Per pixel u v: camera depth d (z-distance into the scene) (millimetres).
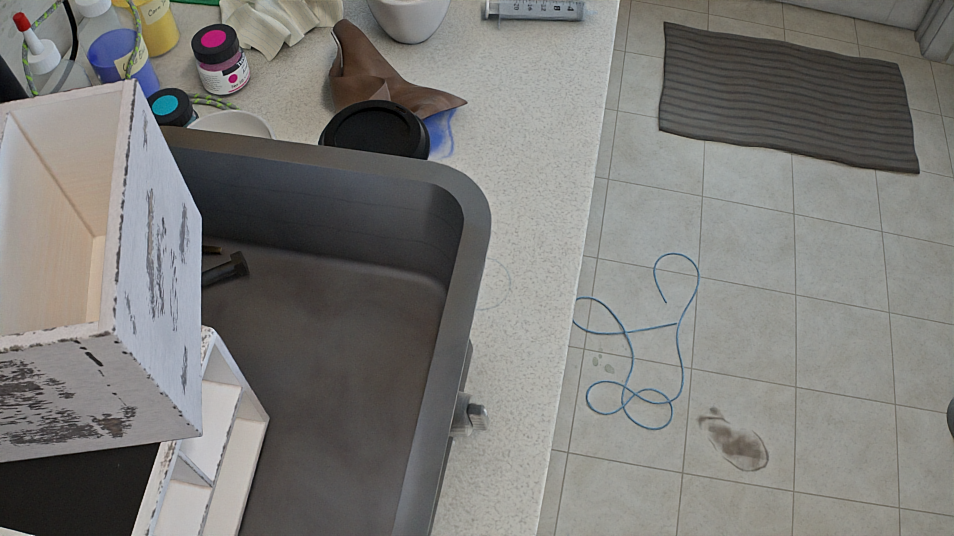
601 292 1676
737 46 2071
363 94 696
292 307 531
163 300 321
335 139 564
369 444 482
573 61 771
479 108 736
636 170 1848
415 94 724
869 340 1622
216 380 428
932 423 1522
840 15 2176
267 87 749
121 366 278
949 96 2017
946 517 1419
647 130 1915
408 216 493
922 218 1794
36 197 331
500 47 780
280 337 519
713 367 1587
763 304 1665
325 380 504
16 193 311
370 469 474
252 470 464
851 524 1416
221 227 541
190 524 389
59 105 315
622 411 1537
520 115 732
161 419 324
